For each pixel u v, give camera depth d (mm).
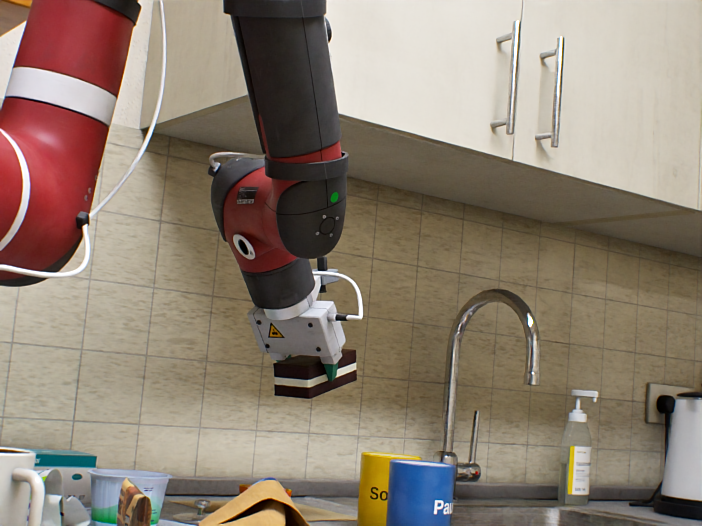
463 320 1855
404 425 1883
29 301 1499
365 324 1845
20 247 974
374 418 1845
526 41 1653
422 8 1530
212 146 1686
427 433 1913
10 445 1472
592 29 1746
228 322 1685
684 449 1960
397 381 1880
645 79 1820
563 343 2135
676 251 2364
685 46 1891
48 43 1059
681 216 1951
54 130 1050
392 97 1488
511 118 1563
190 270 1651
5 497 936
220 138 1630
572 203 1913
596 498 2145
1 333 1473
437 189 1887
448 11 1560
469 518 1807
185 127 1577
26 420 1487
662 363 2315
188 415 1635
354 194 1847
